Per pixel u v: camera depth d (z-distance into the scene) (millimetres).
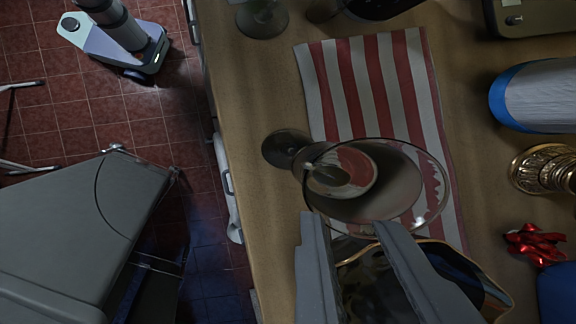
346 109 221
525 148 225
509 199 226
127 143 1130
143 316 729
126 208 561
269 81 223
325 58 219
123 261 394
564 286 208
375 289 212
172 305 804
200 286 1152
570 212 226
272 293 230
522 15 200
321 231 81
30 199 444
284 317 231
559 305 211
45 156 1133
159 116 1125
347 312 201
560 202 226
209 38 222
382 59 220
